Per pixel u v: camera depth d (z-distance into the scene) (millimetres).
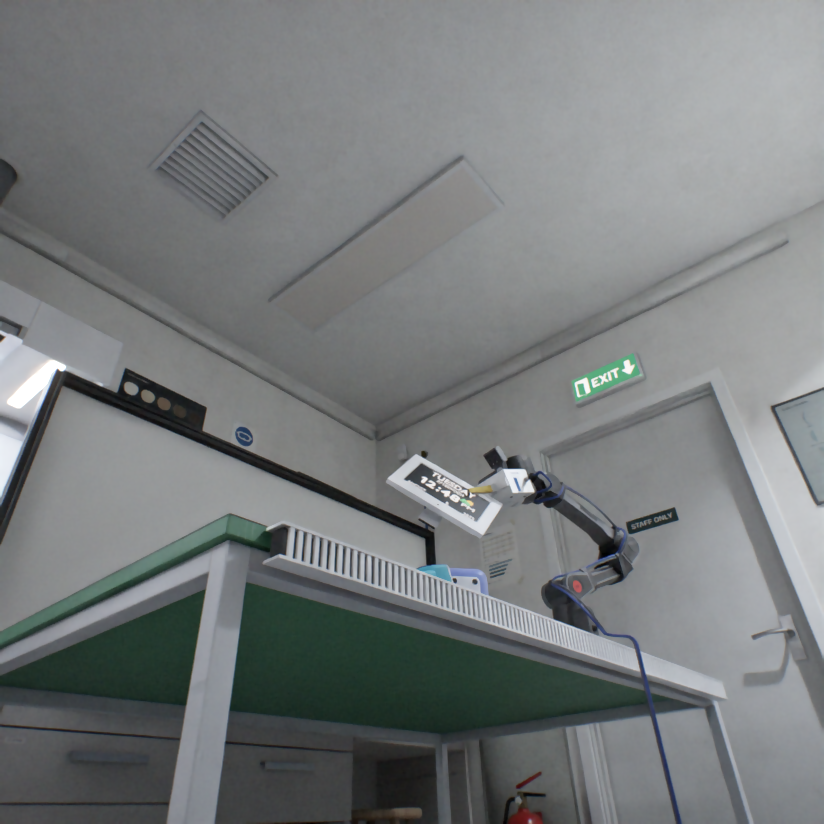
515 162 2427
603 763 2245
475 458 3282
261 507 1969
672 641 2303
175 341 2942
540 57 2098
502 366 3457
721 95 2233
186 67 2082
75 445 1584
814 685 1971
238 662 1138
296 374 3492
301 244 2724
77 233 2631
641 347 2906
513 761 2432
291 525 688
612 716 1761
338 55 2068
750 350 2548
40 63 2054
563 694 1553
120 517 1596
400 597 785
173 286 2903
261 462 2009
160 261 2775
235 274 2855
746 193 2589
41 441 1522
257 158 2365
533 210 2620
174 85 2130
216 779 549
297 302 2977
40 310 1852
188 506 1765
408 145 2350
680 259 2881
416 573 823
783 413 2347
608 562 1517
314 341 3264
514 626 954
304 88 2156
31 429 1486
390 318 3139
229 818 1683
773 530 2182
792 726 1962
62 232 2624
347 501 2255
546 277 2944
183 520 1734
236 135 2290
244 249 2736
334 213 2595
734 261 2738
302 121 2255
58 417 1580
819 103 2272
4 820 1311
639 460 2718
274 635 994
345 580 724
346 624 957
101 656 1064
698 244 2810
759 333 2555
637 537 2569
